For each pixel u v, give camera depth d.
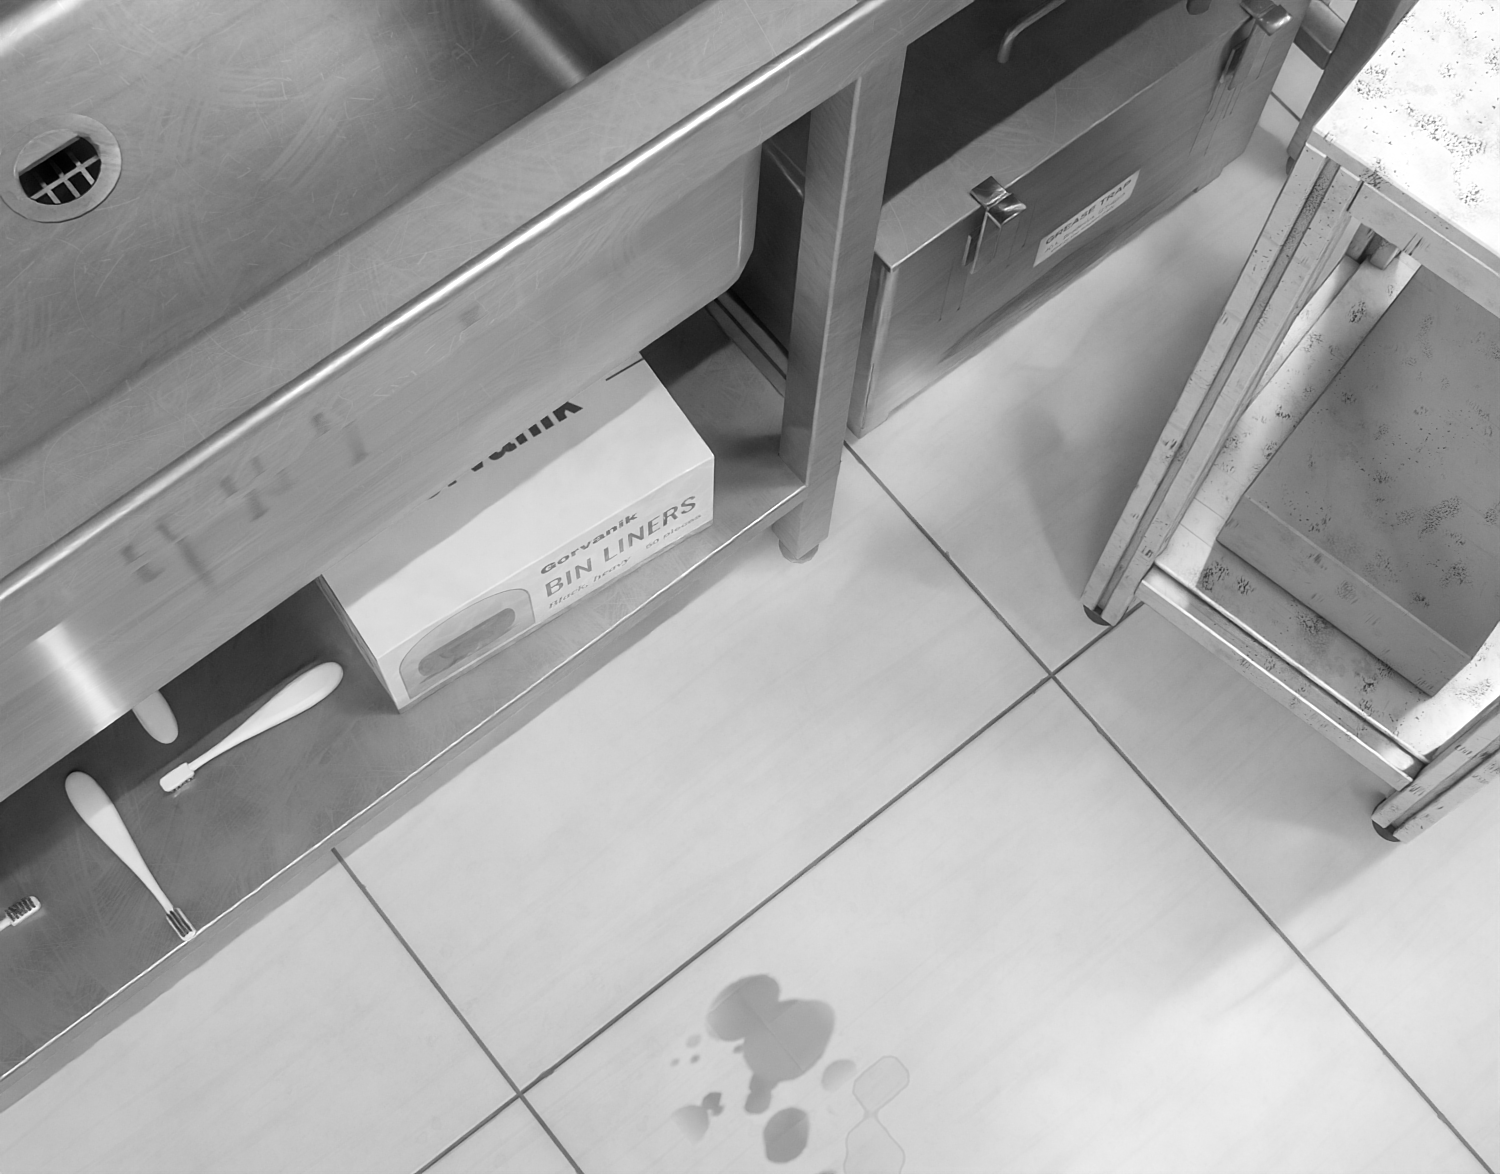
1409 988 1.825
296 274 1.026
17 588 0.961
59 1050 1.772
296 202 1.438
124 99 1.464
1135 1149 1.770
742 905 1.834
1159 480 1.637
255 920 1.816
